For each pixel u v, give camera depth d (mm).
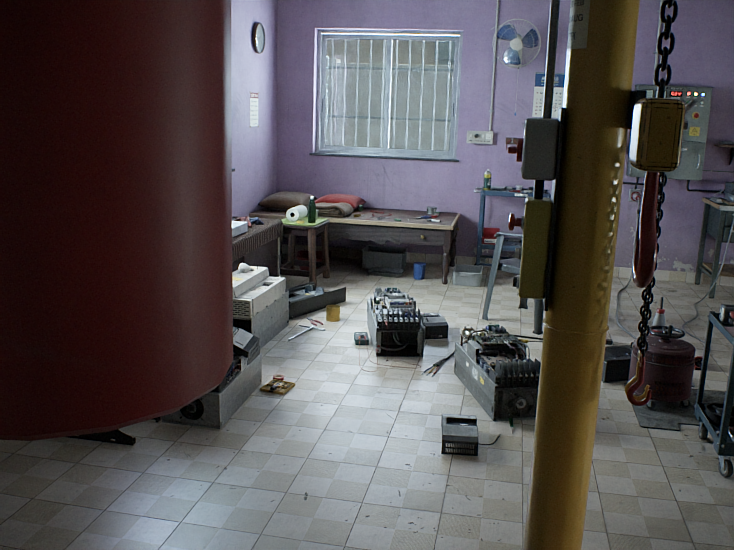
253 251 5483
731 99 6442
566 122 1567
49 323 58
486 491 2967
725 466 3119
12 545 2479
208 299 68
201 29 63
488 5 6670
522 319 5449
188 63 62
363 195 7266
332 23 6971
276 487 2946
